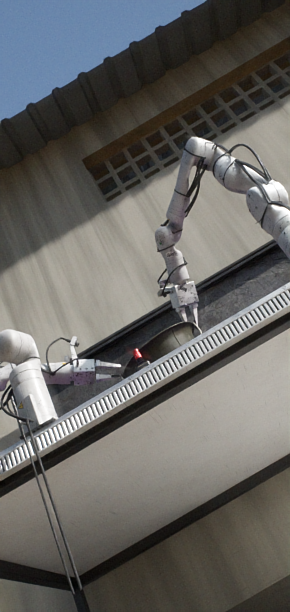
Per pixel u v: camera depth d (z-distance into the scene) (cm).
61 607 254.0
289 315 140.1
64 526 192.1
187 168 194.5
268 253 300.8
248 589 235.7
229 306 292.9
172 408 158.5
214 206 335.2
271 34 391.1
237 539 245.9
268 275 294.8
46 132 399.5
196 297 207.9
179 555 249.8
